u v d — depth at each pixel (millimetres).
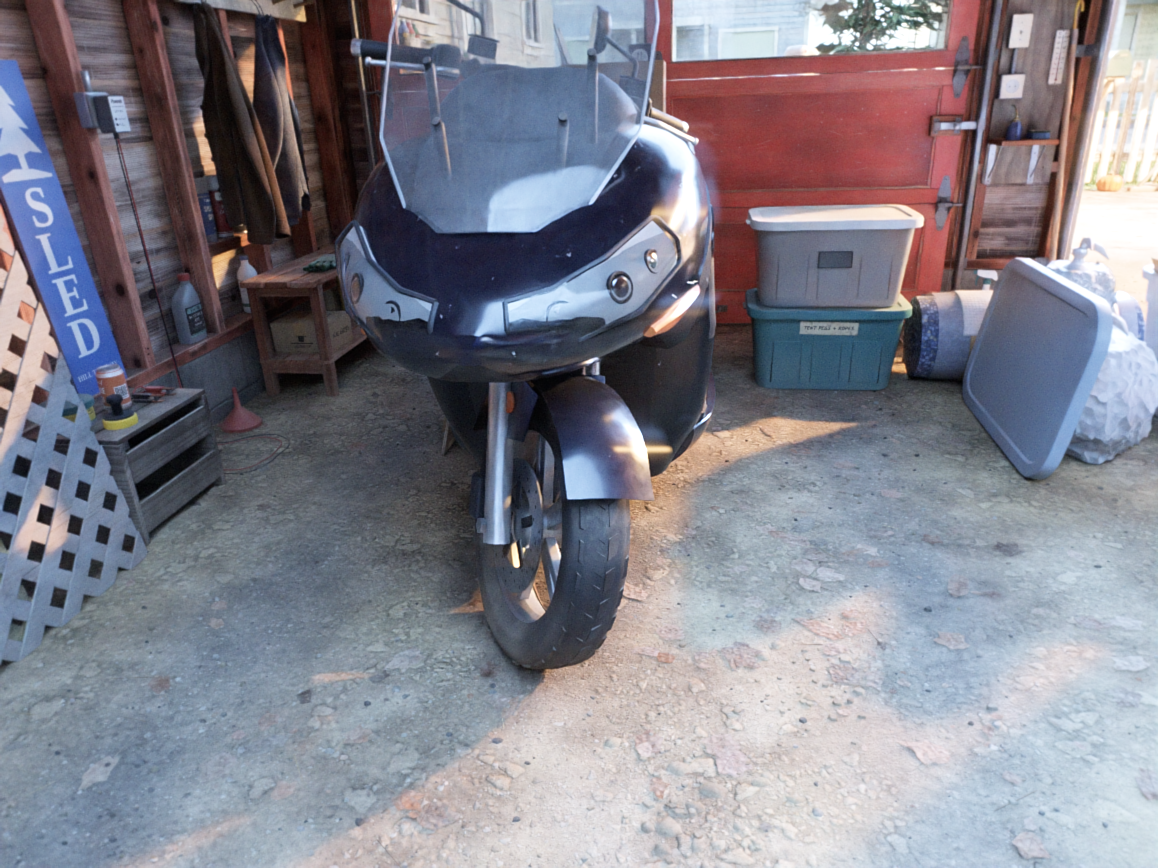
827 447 2528
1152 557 1884
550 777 1346
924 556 1931
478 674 1593
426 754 1405
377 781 1354
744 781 1321
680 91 3485
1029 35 3201
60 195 2256
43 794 1356
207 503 2330
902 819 1245
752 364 3304
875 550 1957
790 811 1262
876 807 1266
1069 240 3517
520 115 1401
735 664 1586
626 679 1563
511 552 1742
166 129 2663
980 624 1681
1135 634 1632
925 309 2907
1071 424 2102
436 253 1187
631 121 1445
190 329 2788
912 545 1978
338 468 2522
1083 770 1318
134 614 1830
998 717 1434
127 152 2574
